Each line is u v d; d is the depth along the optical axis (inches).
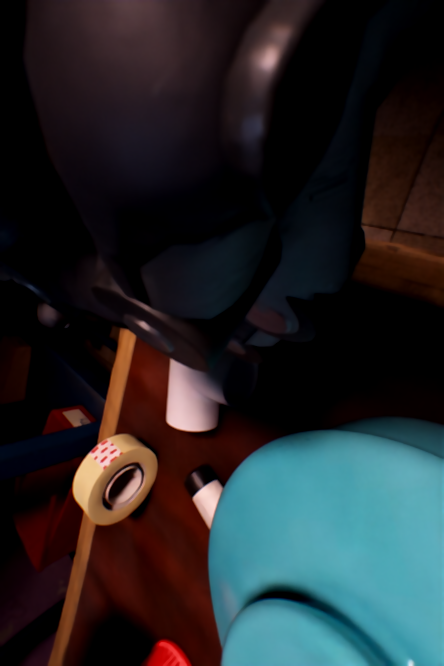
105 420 12.00
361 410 6.27
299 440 4.21
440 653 3.02
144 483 9.94
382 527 3.33
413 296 5.66
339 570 3.47
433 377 5.52
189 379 7.47
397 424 4.78
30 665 27.62
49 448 20.81
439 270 5.41
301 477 4.00
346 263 2.23
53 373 34.45
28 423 38.88
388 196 24.56
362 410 6.26
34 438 21.22
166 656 9.47
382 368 6.02
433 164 22.76
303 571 3.72
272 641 3.17
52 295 2.14
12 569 32.46
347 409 6.44
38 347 36.77
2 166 2.02
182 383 7.63
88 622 12.97
